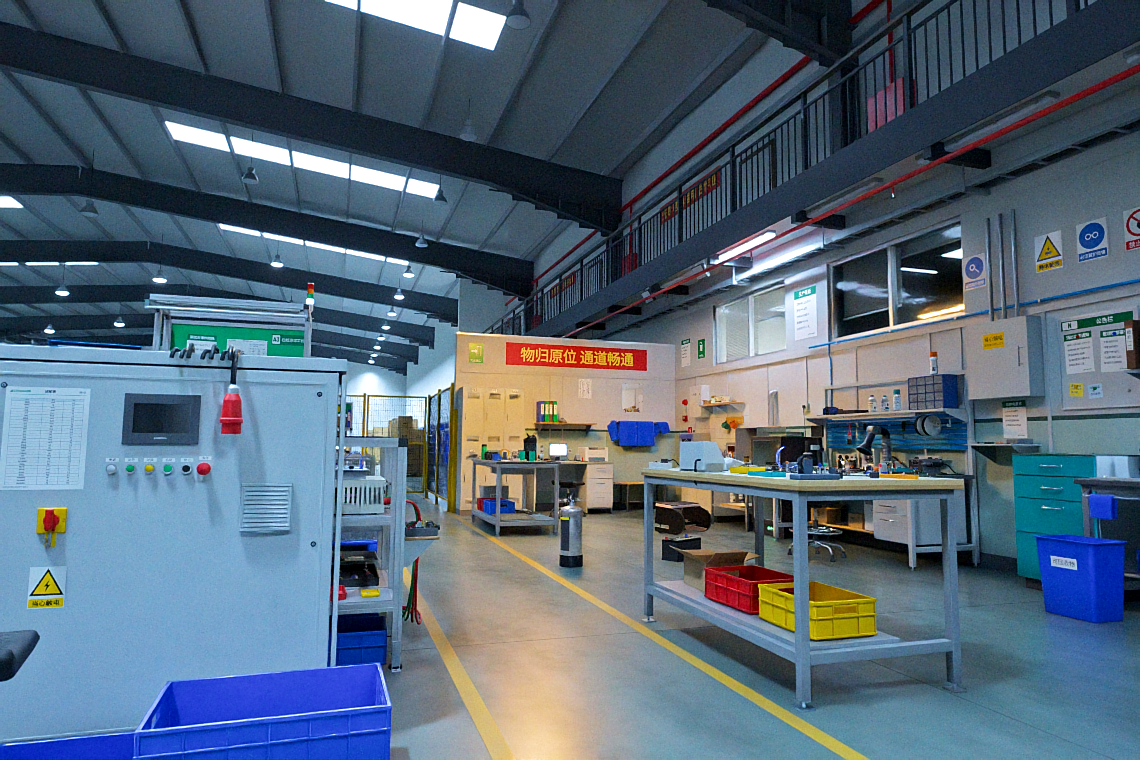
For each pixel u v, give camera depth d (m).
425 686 2.923
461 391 10.307
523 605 4.423
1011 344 5.693
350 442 3.173
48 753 1.990
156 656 2.151
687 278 10.072
